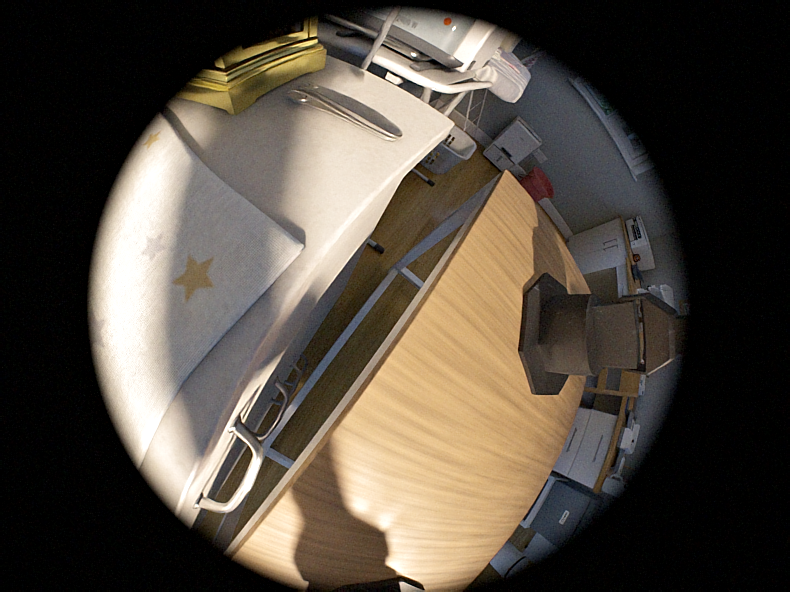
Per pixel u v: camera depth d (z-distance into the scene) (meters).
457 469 0.188
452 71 0.146
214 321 0.057
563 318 0.213
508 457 0.216
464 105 1.259
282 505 0.125
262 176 0.072
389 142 0.097
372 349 0.940
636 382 0.521
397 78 0.128
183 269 0.055
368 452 0.162
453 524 0.176
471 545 0.179
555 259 0.309
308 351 0.846
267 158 0.073
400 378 0.182
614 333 0.164
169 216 0.053
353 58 0.369
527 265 0.269
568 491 0.641
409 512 0.162
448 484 0.182
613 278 1.048
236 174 0.067
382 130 0.090
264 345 0.072
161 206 0.051
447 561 0.162
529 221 0.293
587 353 0.176
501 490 0.207
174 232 0.054
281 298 0.070
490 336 0.223
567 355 0.202
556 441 0.262
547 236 0.310
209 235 0.059
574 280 0.333
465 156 1.038
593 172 1.060
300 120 0.081
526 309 0.243
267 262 0.066
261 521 0.113
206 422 0.052
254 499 0.618
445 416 0.192
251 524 0.124
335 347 0.757
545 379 0.244
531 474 0.232
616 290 1.095
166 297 0.051
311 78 0.087
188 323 0.053
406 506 0.163
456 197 1.256
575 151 1.035
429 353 0.195
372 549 0.139
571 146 1.025
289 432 0.757
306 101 0.082
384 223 1.046
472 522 0.185
